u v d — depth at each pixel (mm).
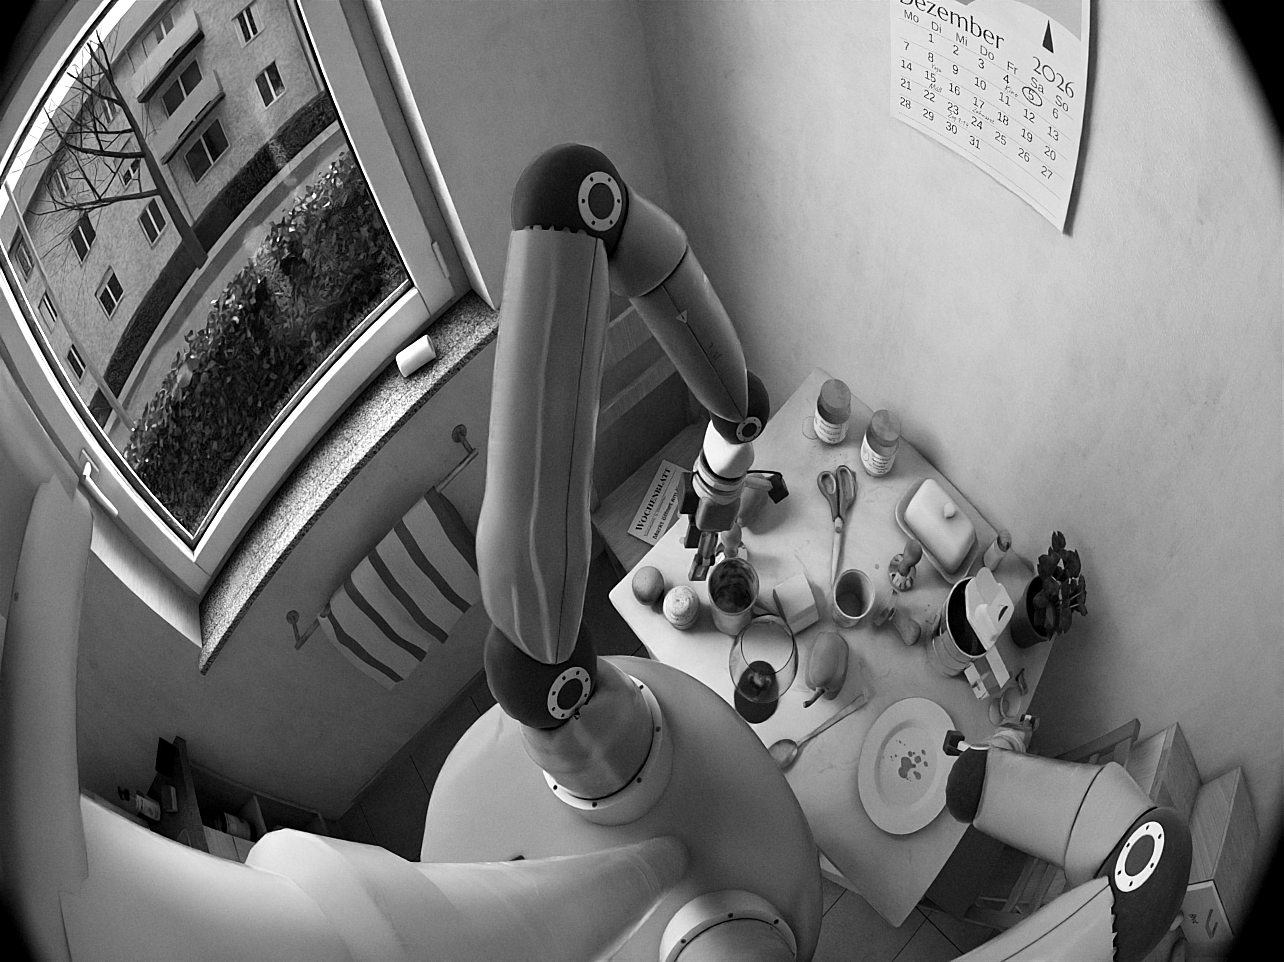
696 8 648
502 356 356
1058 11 149
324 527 906
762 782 508
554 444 359
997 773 277
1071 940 75
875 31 434
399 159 743
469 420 1066
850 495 873
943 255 592
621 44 779
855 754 665
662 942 424
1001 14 235
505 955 72
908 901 514
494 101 703
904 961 880
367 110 621
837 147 645
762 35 597
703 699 573
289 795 1170
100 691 451
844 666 677
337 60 517
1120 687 491
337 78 540
